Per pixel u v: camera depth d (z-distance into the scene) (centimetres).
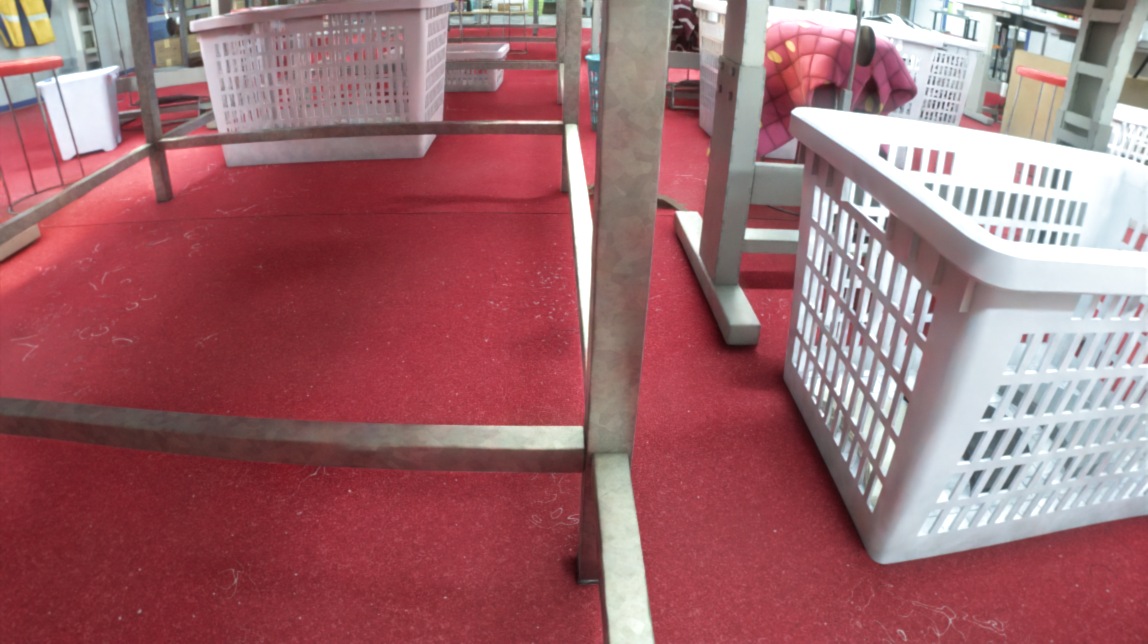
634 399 50.4
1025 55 261.3
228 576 58.3
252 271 121.8
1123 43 89.5
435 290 116.7
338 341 100.2
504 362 97.0
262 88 176.6
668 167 191.1
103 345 94.9
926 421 53.1
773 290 121.2
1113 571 58.2
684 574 63.2
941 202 48.0
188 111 284.5
